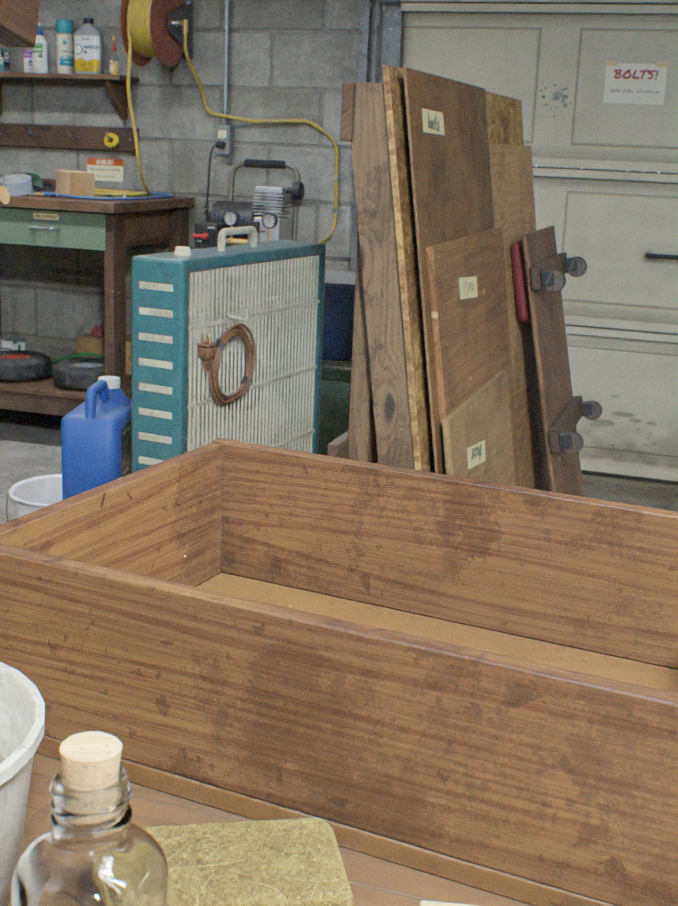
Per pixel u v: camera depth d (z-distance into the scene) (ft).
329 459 2.086
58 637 1.554
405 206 6.329
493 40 13.570
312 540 2.130
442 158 6.804
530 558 1.959
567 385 9.684
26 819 1.459
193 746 1.495
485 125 7.945
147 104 15.146
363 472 2.059
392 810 1.387
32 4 2.039
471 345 7.212
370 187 6.229
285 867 1.240
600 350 13.960
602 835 1.279
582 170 13.473
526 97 13.594
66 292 16.108
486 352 7.613
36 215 13.640
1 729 1.399
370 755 1.385
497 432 7.680
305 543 2.138
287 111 14.592
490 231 7.823
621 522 1.881
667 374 13.774
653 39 13.037
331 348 9.741
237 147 14.894
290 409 8.146
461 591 2.025
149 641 1.491
